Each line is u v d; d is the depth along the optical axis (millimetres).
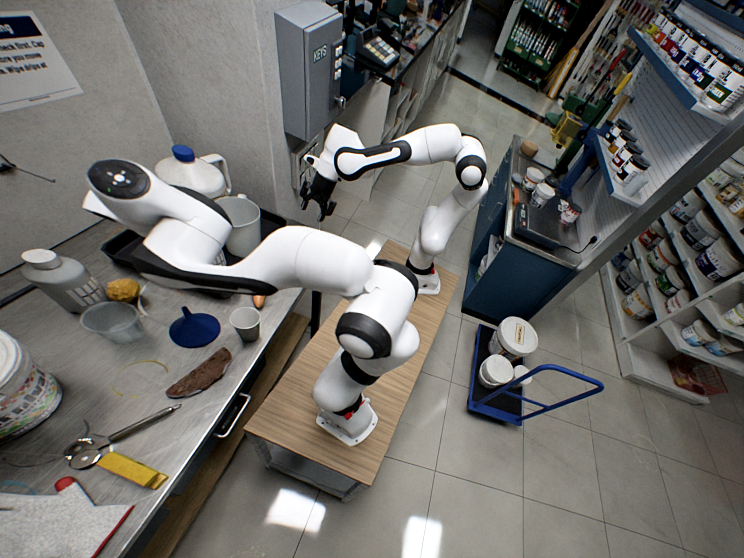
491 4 9462
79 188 987
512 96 6308
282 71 1079
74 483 721
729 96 1322
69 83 895
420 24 3114
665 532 2153
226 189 1121
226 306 1055
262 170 1270
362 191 2910
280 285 560
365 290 557
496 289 2316
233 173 1308
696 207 2971
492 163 4373
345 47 2203
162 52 1028
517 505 1898
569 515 1979
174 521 1230
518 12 6467
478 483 1888
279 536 1450
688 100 1380
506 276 2199
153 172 1184
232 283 540
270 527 1456
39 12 821
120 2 963
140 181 520
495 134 4971
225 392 914
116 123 1020
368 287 556
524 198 2282
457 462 1913
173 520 1230
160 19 967
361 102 2340
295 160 1364
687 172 1430
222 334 1001
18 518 678
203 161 1069
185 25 962
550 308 2240
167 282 567
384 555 1542
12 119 826
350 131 1040
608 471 2258
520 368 2135
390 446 1827
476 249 2711
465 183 1047
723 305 2414
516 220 2011
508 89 6460
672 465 2495
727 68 1367
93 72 934
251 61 989
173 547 1195
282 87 1116
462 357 2362
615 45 6505
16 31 797
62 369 830
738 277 2237
